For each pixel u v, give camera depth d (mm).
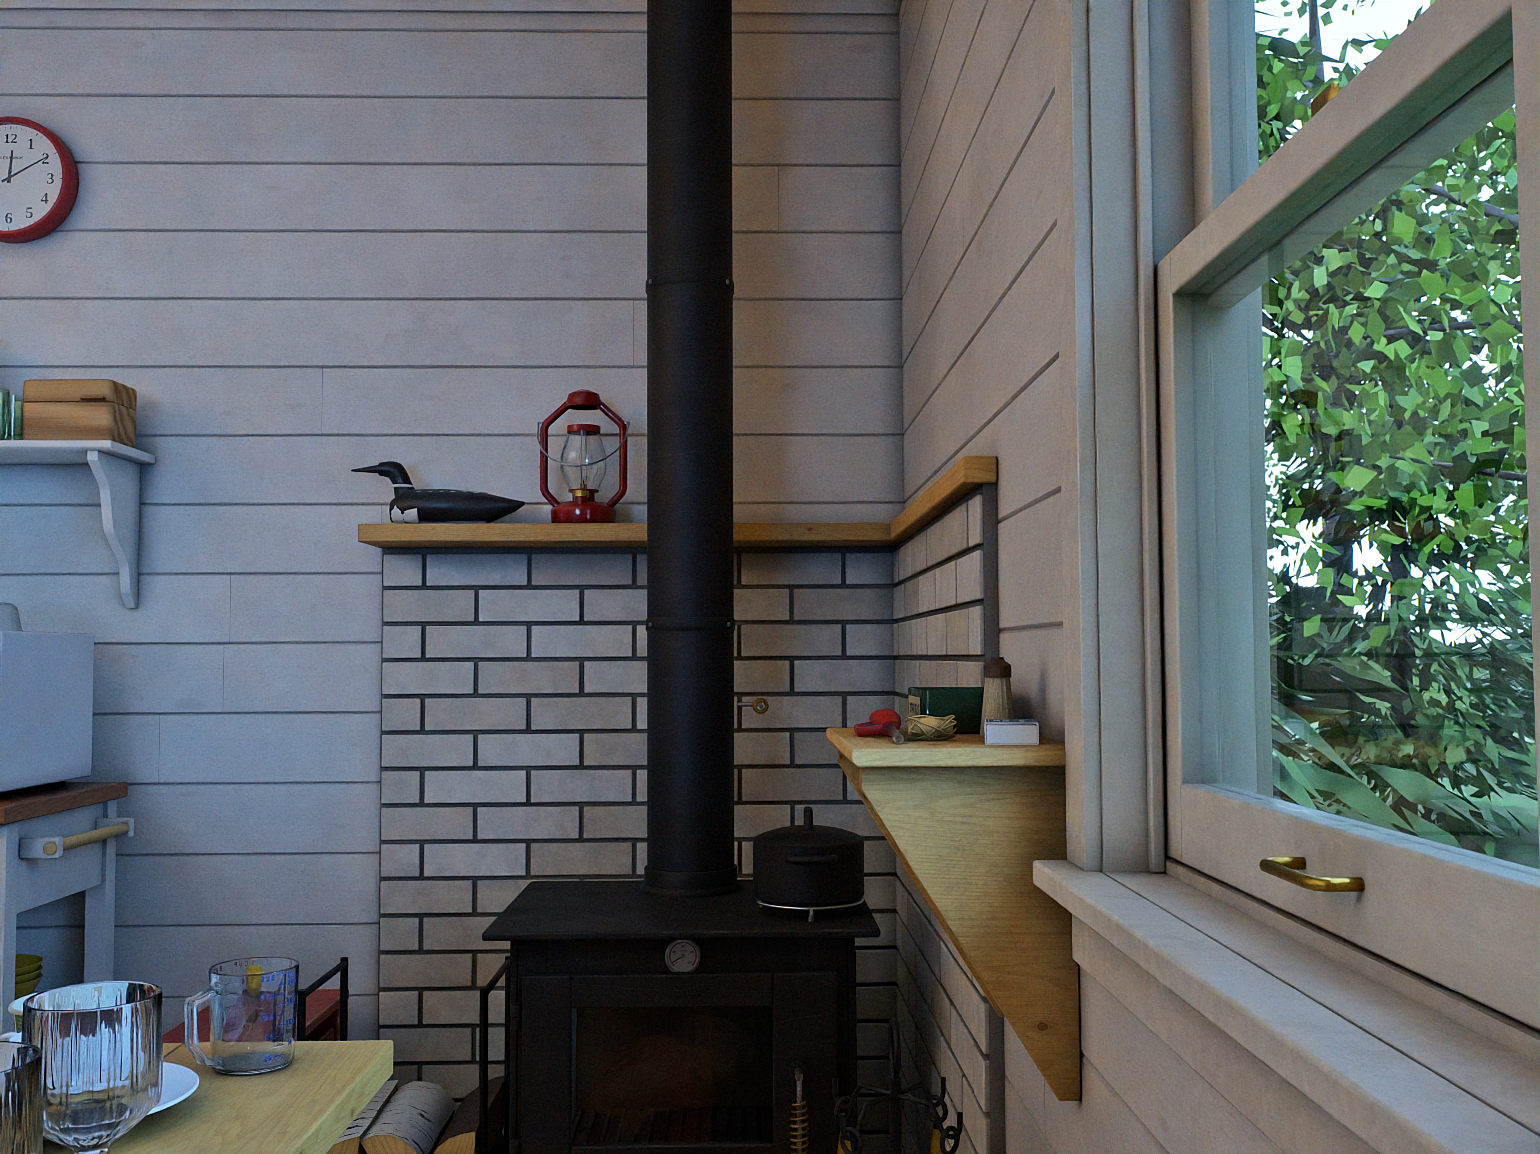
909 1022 2554
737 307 2870
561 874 2777
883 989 2780
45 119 2856
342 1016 2467
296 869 2790
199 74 2868
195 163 2862
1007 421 1734
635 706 2805
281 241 2854
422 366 2851
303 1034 2231
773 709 2804
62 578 2808
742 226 2879
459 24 2886
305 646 2813
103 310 2838
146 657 2805
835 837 2170
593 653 2801
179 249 2849
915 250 2646
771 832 2212
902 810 1371
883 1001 2779
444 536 2666
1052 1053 1363
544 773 2786
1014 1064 1702
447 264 2860
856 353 2871
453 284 2858
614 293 2866
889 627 2817
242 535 2822
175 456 2827
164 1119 1003
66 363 2831
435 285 2857
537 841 2786
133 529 2789
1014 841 1373
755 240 2878
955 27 2141
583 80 2887
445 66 2881
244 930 2782
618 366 2860
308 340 2845
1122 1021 1216
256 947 2780
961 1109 1955
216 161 2860
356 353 2846
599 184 2876
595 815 2783
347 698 2810
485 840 2784
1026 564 1619
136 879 2782
